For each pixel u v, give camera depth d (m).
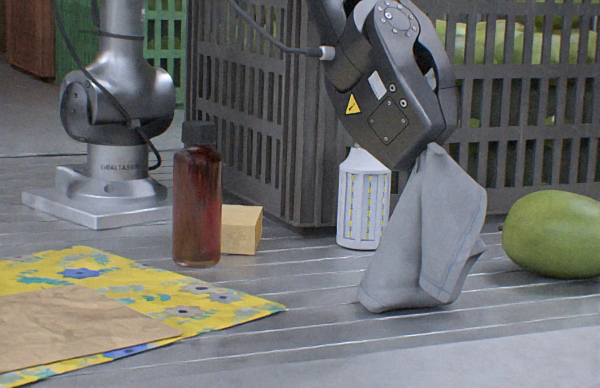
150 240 1.174
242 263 1.096
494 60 1.293
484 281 1.071
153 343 0.862
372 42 0.955
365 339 0.894
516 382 0.847
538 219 1.064
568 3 1.289
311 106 1.181
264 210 1.266
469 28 1.242
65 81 1.255
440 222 0.939
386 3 0.976
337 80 0.989
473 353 0.884
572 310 0.992
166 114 1.296
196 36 1.429
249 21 0.968
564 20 1.291
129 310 0.931
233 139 1.397
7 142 1.681
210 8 1.397
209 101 1.406
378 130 0.960
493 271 1.102
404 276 0.953
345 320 0.938
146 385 0.789
